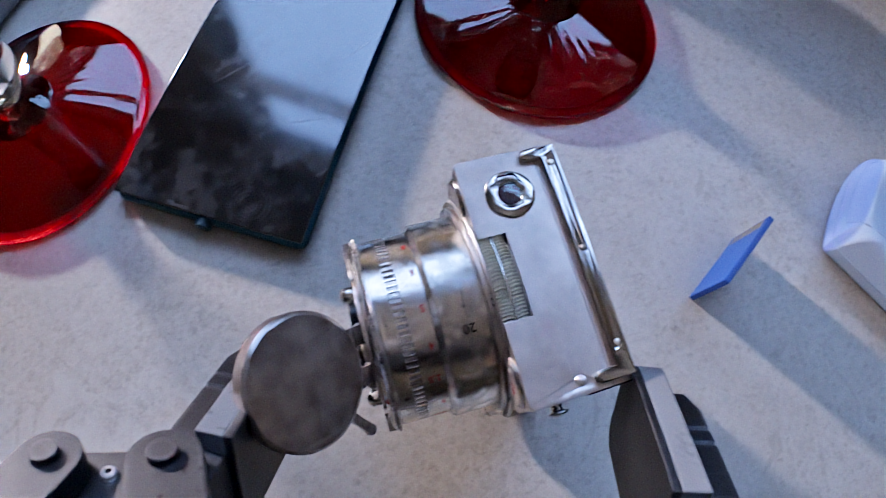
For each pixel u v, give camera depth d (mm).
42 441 69
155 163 175
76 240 173
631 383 104
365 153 190
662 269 184
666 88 210
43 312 164
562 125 200
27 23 202
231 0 199
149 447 72
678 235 189
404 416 114
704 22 224
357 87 189
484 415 165
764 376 174
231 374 100
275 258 176
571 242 110
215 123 181
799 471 164
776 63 221
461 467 159
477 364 108
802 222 195
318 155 179
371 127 194
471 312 107
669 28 221
